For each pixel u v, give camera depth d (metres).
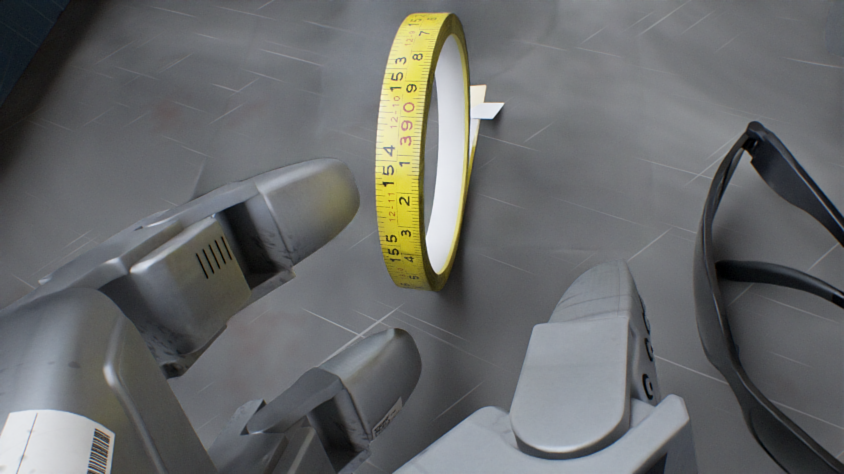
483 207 0.232
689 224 0.213
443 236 0.220
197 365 0.217
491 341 0.202
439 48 0.160
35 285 0.251
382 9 0.307
